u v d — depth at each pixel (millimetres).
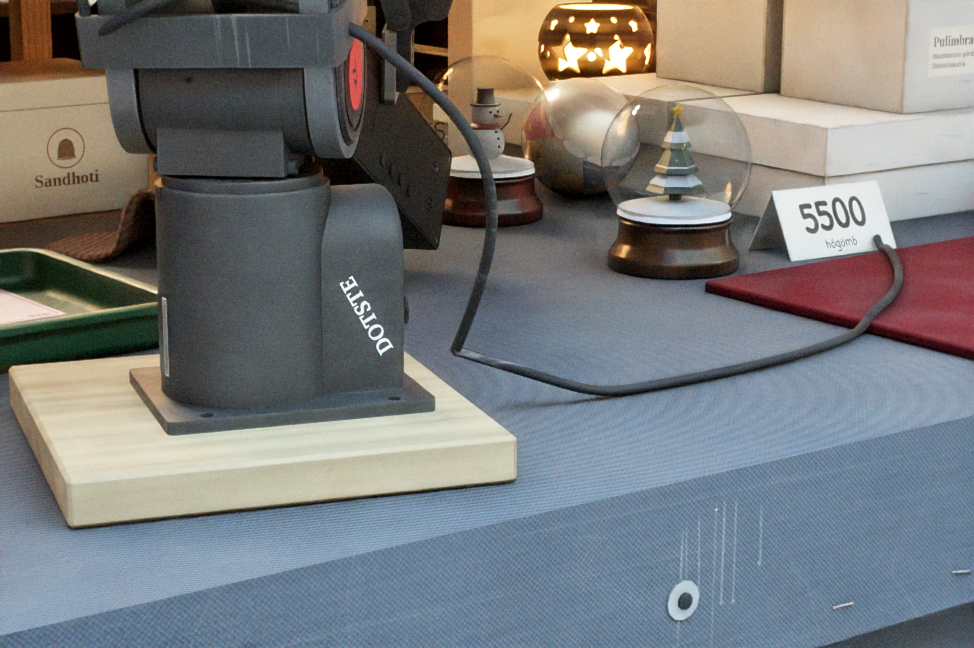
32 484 729
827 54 1281
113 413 753
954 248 1121
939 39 1240
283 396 745
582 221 1228
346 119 726
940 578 828
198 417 730
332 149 730
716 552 752
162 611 621
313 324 749
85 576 639
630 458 762
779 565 772
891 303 989
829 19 1275
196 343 739
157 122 727
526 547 699
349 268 752
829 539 785
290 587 646
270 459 699
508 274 1079
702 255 1068
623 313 992
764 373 883
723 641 763
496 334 950
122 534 677
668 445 778
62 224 1212
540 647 711
